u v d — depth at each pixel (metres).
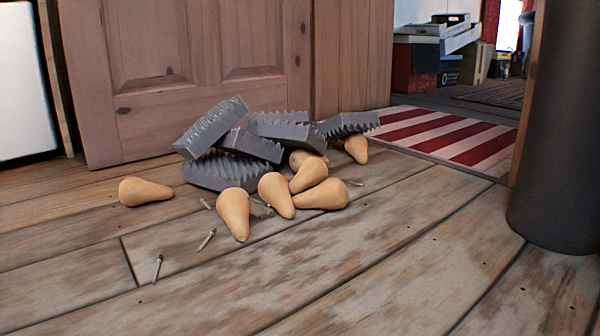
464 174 0.820
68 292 0.430
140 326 0.383
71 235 0.574
